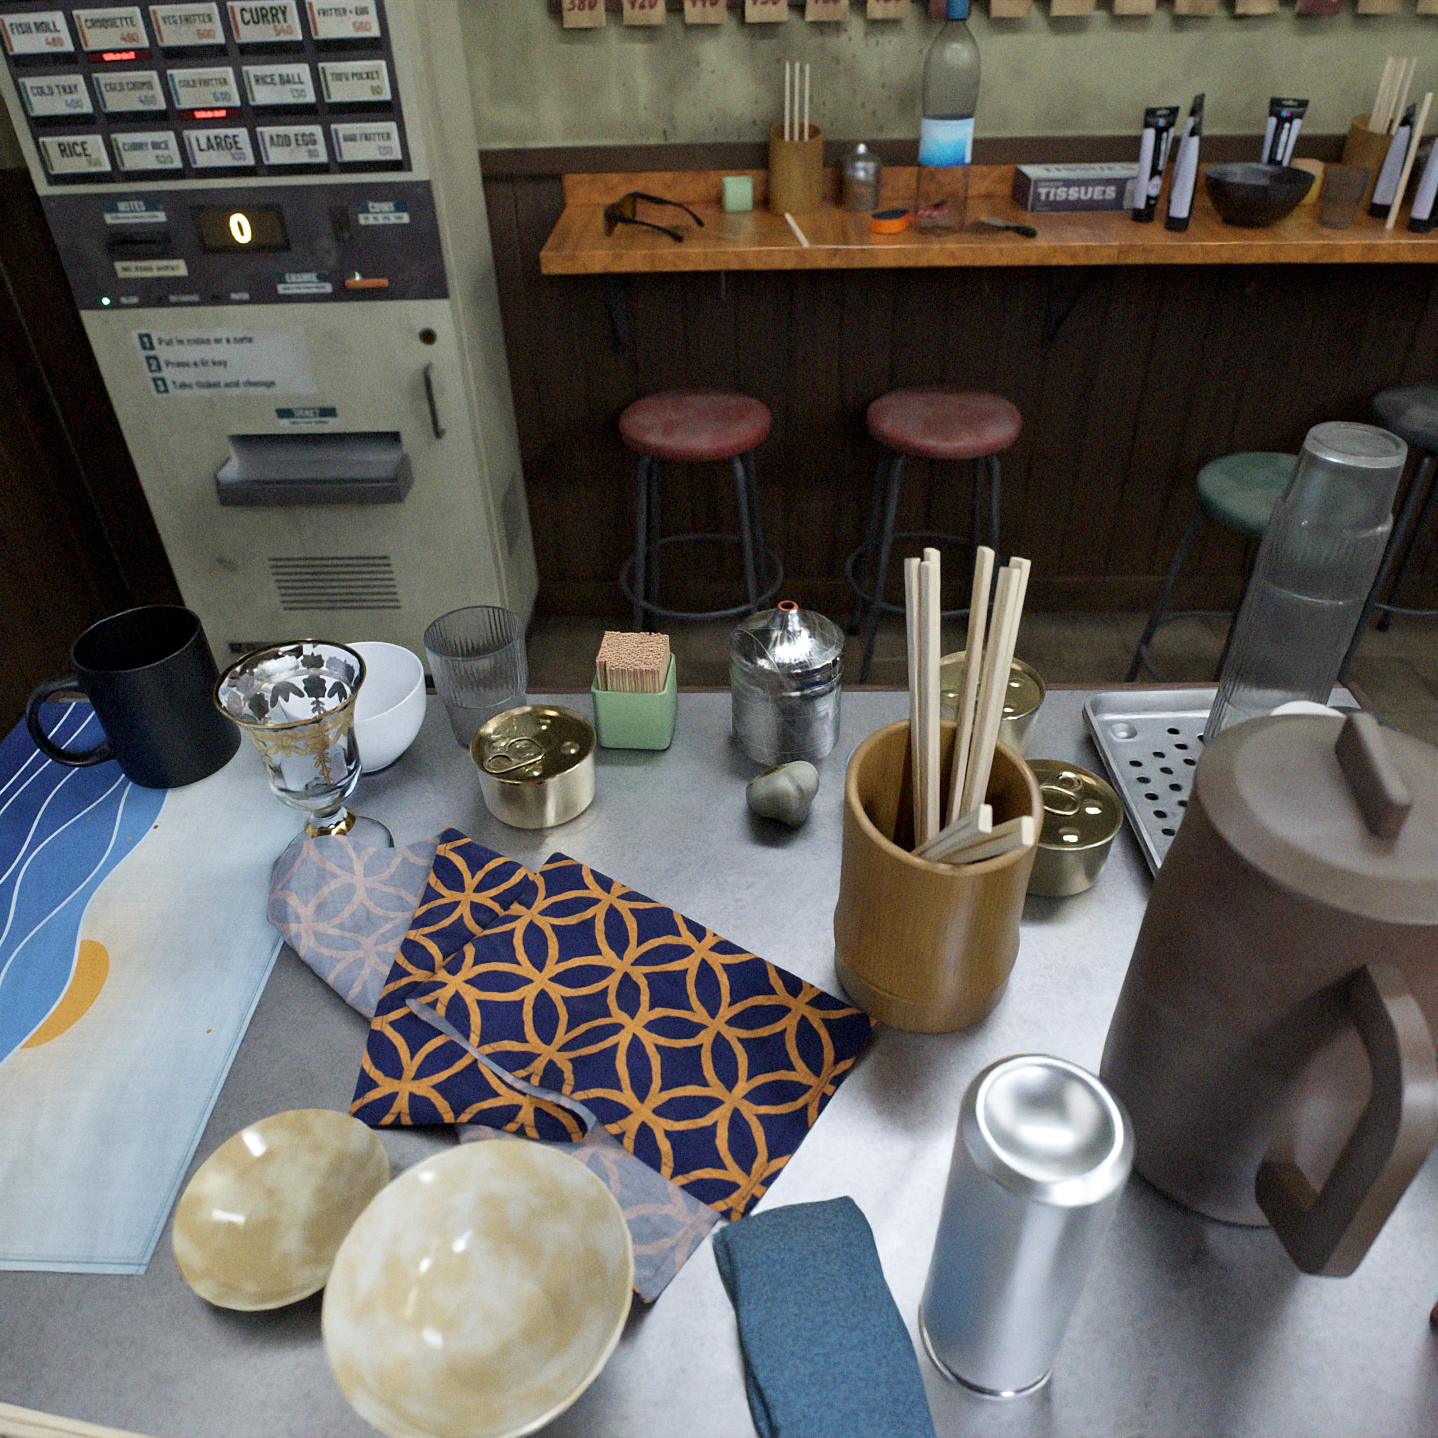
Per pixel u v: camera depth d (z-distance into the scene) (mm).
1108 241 1779
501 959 598
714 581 2566
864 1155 524
